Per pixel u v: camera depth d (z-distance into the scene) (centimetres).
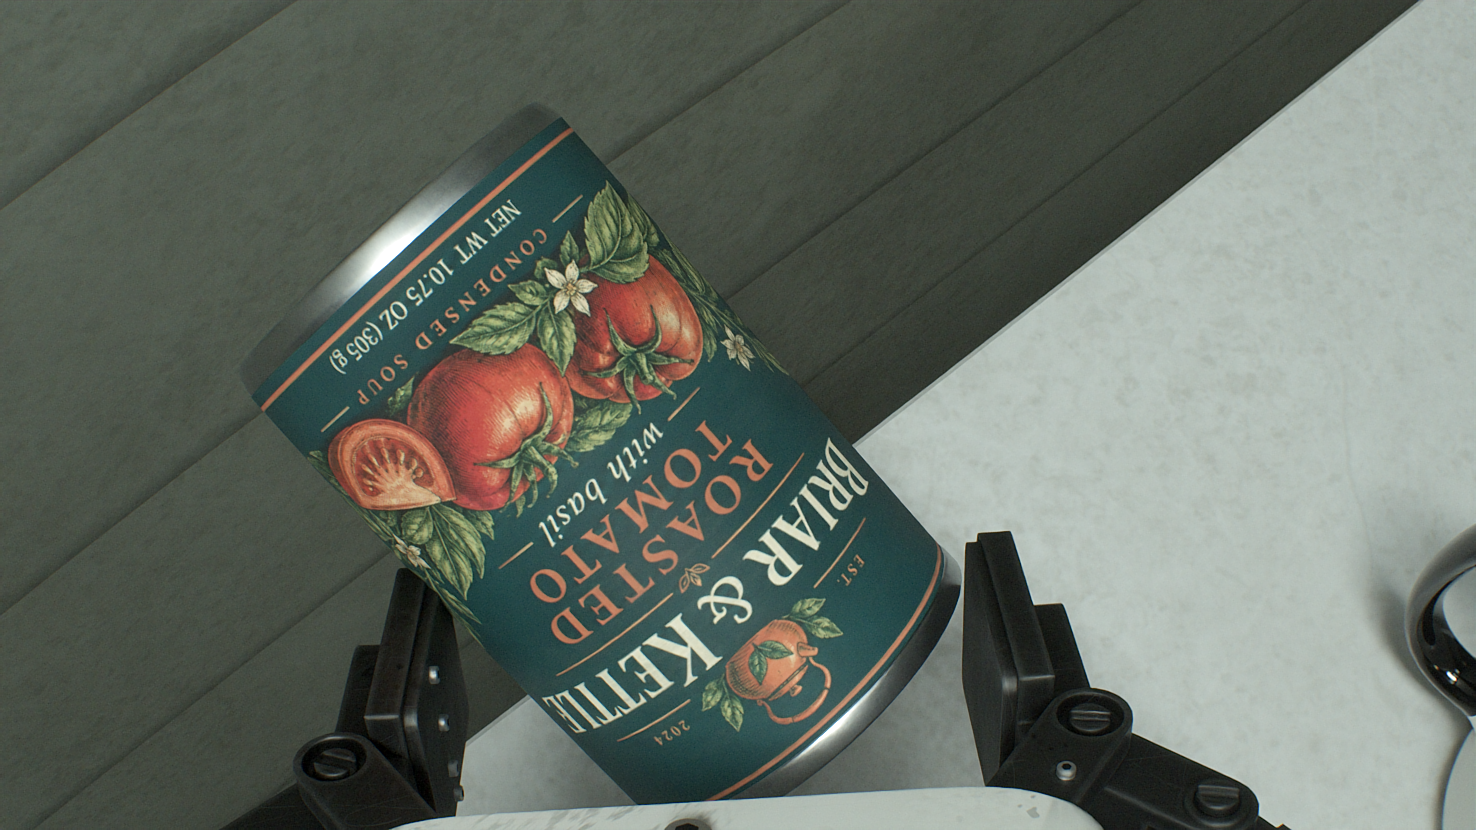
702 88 51.2
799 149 59.6
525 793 39.4
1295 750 40.2
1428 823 39.4
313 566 57.7
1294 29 93.4
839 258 70.9
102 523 45.4
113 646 51.3
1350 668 41.0
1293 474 43.0
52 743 53.1
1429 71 48.3
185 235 38.5
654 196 54.6
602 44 45.2
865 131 62.4
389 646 24.3
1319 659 41.1
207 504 49.0
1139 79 80.4
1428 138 47.3
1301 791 39.8
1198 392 43.8
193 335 41.9
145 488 45.7
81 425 41.1
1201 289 45.0
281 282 43.1
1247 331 44.6
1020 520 42.4
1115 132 84.4
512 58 42.7
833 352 80.0
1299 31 94.5
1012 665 23.5
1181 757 22.6
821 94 57.3
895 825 19.9
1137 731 40.3
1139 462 43.0
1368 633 41.4
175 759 61.7
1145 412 43.6
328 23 36.3
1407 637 38.2
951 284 84.8
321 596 60.2
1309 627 41.4
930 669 40.8
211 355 43.2
